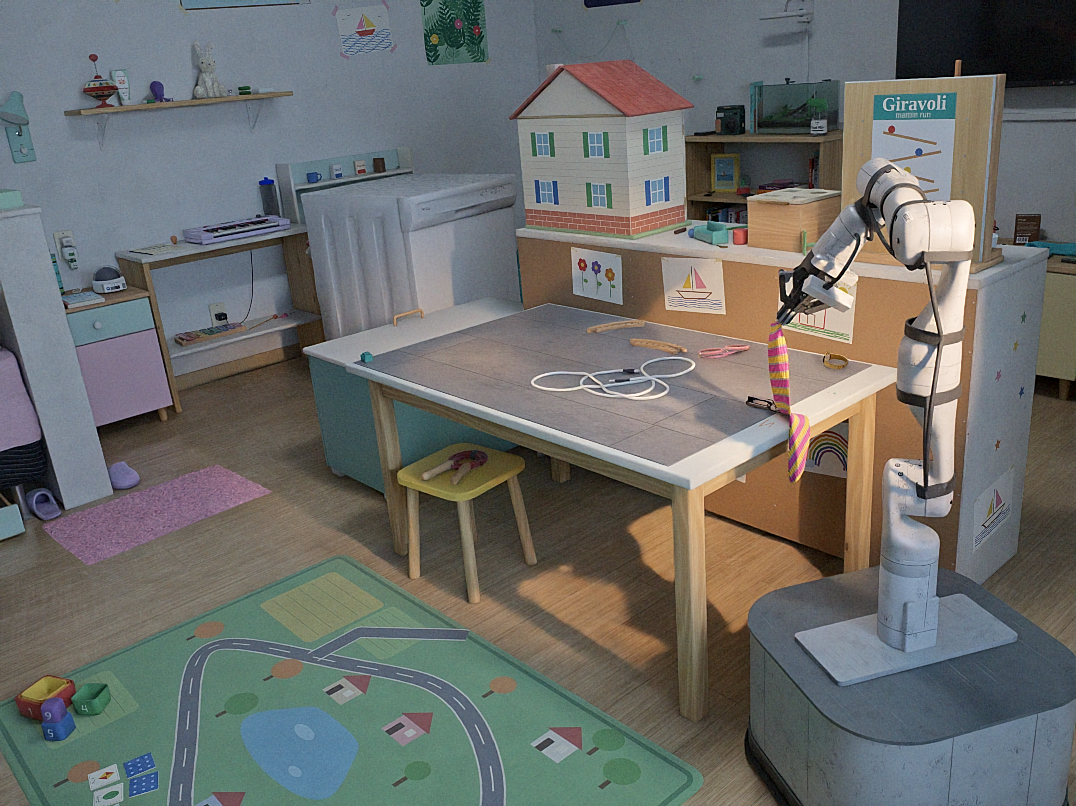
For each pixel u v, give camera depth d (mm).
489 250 3875
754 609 1767
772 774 1715
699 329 2566
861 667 1563
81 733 2048
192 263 4299
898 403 2179
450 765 1860
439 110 5021
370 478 3074
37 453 3099
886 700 1496
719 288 2473
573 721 1955
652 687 2046
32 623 2509
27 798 1872
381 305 3735
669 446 1812
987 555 2305
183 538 2916
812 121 3875
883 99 2084
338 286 3867
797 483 2468
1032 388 2279
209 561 2759
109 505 3184
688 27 4571
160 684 2195
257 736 1991
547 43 5305
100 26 3847
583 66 2714
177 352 4031
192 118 4168
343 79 4614
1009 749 1461
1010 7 3377
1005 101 3596
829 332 2261
